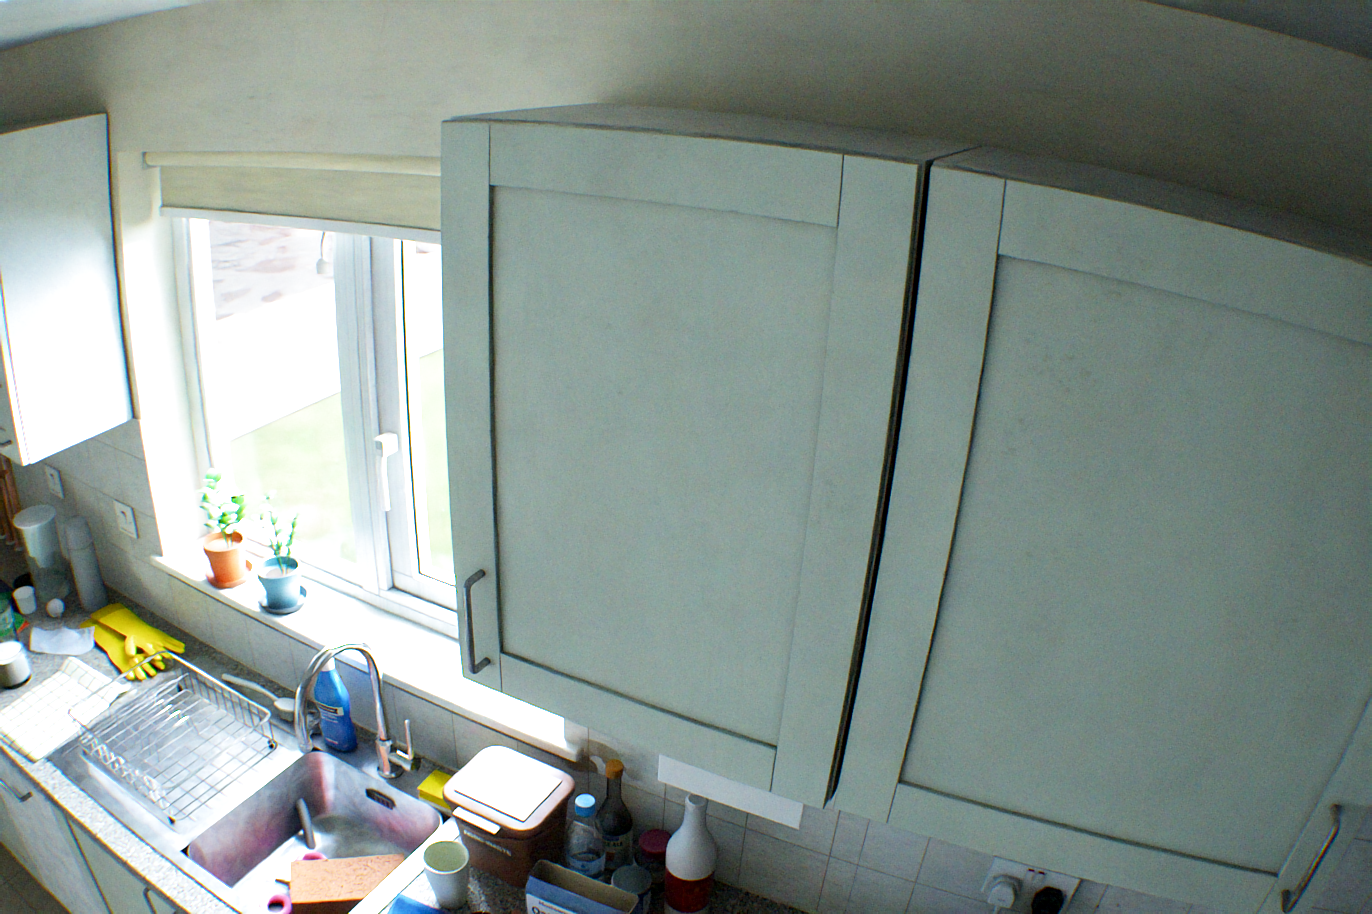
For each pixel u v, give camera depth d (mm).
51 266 1702
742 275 887
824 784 1041
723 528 992
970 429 839
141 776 1720
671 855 1467
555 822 1555
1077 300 761
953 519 875
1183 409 746
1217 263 685
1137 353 750
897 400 874
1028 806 948
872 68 1061
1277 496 726
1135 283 726
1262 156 883
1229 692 802
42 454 1785
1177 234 694
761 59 1118
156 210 1892
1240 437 728
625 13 1172
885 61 1051
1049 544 846
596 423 1019
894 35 1034
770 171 831
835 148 817
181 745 1827
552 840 1596
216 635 2137
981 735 946
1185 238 691
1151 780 870
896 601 932
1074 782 913
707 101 1169
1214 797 841
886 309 828
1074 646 866
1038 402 807
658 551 1040
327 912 1629
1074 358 779
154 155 1791
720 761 1097
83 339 1827
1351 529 698
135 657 2051
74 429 1854
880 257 814
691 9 1132
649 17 1160
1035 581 864
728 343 918
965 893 1403
